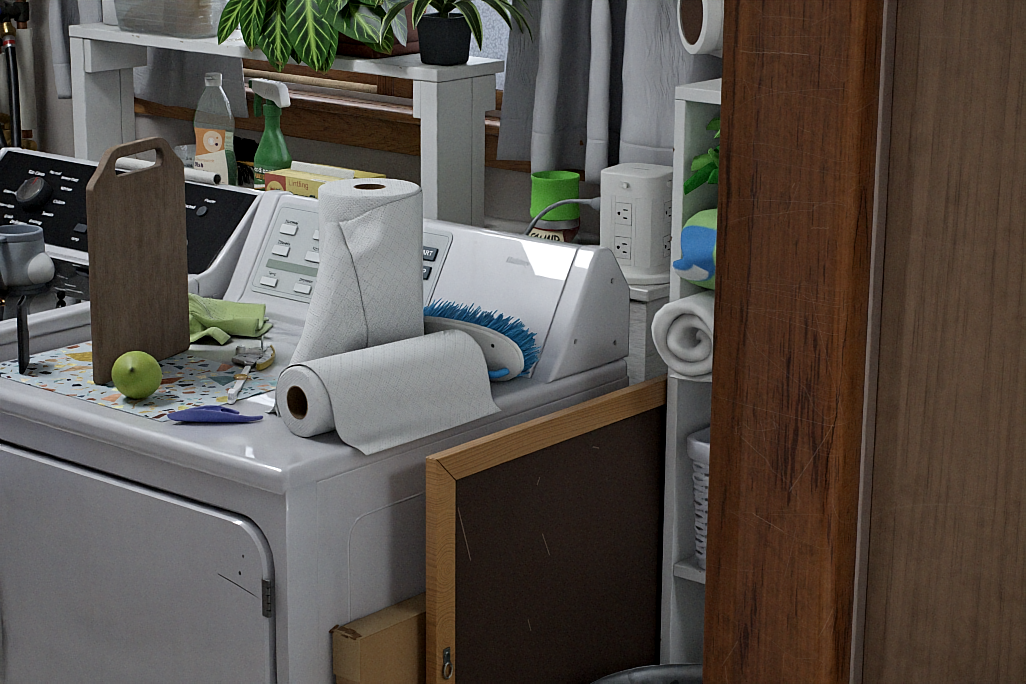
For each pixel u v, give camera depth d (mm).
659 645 3312
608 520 3151
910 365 725
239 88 4194
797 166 724
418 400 2921
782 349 742
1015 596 716
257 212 3560
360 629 2832
